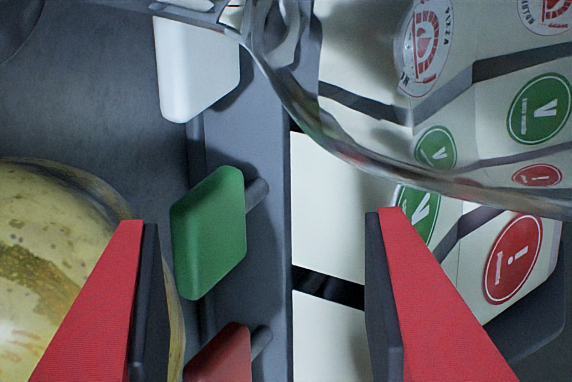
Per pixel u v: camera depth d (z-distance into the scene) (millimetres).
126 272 154
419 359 137
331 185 396
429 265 153
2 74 319
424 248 157
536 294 544
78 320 145
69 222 260
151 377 148
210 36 346
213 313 460
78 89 352
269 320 448
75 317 145
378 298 151
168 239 425
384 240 159
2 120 324
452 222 445
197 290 382
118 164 383
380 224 164
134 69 377
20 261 251
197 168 421
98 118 366
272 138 402
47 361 138
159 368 158
